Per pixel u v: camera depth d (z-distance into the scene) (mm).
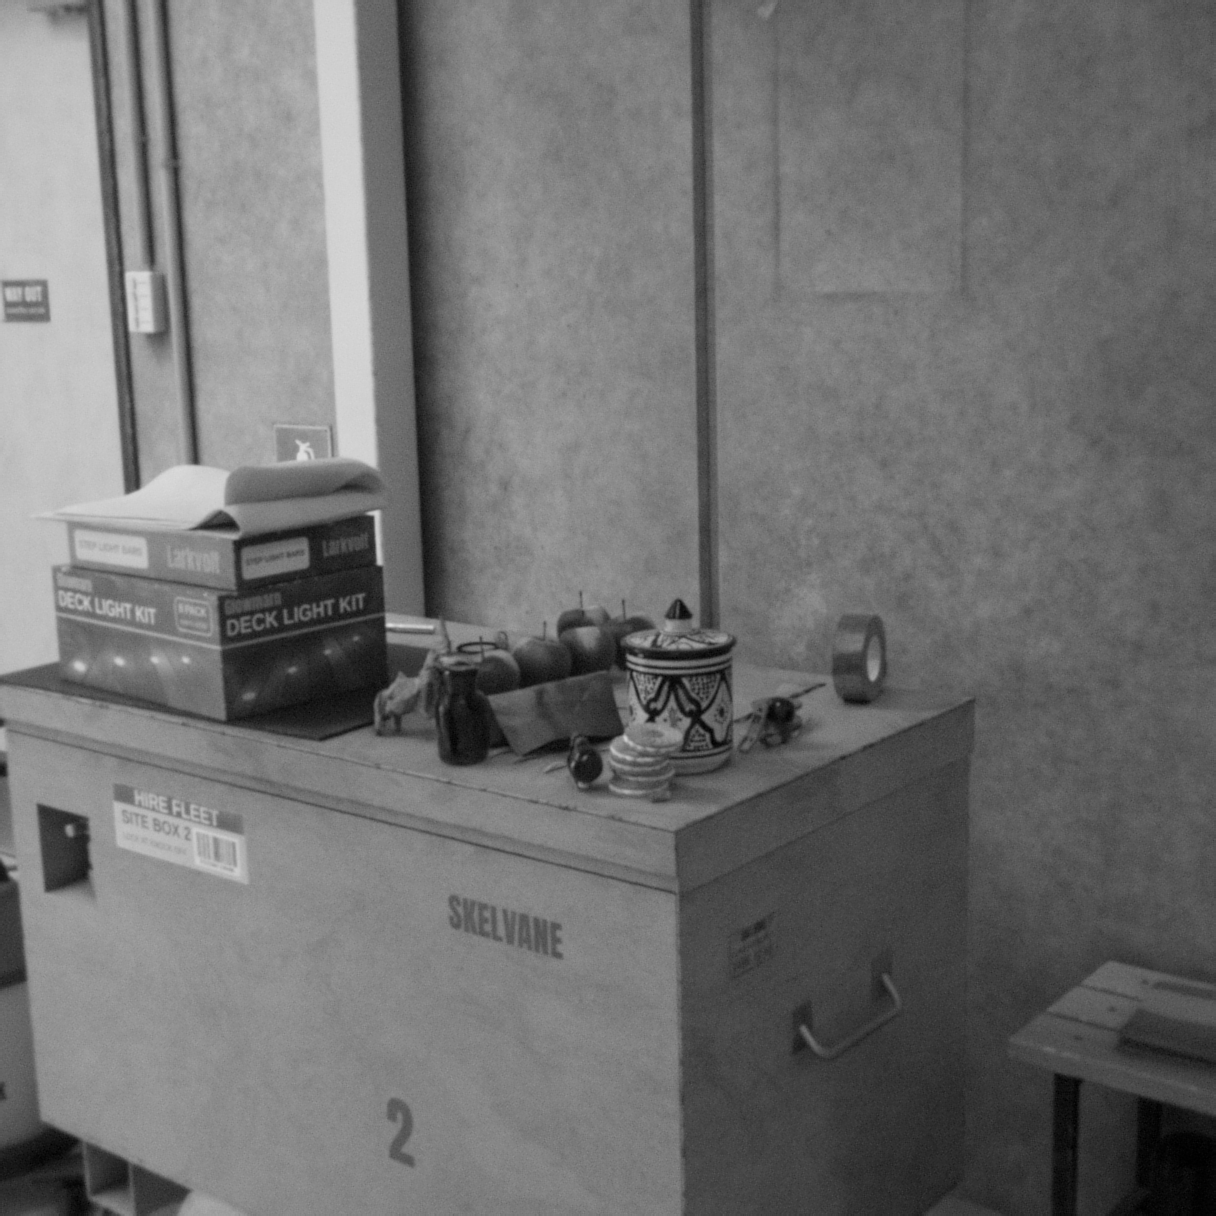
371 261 2992
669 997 1736
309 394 3304
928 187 2463
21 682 2326
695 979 1744
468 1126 1948
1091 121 2306
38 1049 2469
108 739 2223
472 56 2928
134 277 3509
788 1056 1897
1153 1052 2176
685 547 2825
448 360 3074
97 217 3763
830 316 2593
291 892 2070
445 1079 1958
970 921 2616
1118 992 2370
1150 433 2326
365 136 2954
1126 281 2312
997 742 2540
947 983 2173
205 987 2204
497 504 3059
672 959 1726
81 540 2270
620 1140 1809
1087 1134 2555
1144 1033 2180
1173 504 2323
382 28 2959
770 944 1845
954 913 2169
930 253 2478
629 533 2891
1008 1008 2601
